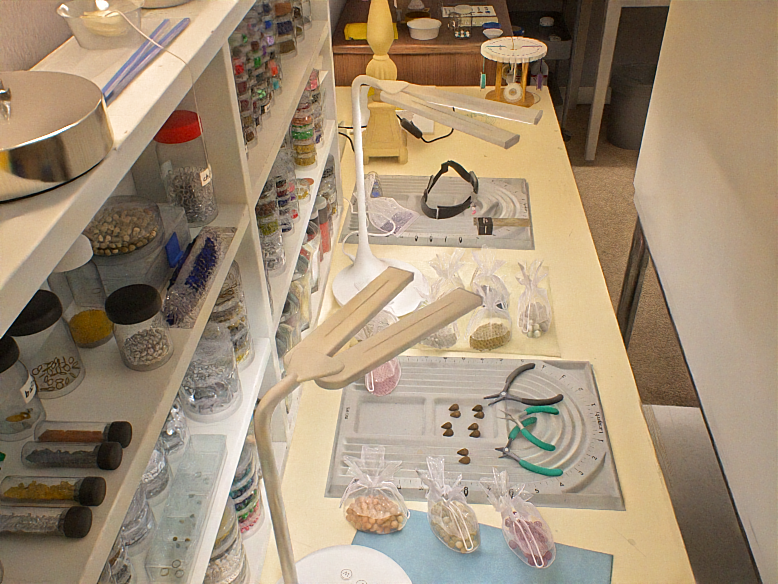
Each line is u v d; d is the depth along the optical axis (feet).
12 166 1.108
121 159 1.316
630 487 2.729
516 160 4.908
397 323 1.968
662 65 3.908
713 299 2.968
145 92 1.505
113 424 1.424
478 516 2.642
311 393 3.169
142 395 1.558
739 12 2.830
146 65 1.636
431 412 2.998
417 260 3.976
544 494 2.660
